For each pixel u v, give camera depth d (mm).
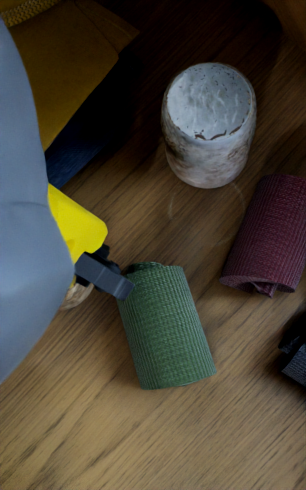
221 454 506
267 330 526
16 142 163
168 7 597
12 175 160
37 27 536
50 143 507
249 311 530
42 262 157
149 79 582
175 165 534
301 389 514
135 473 505
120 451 510
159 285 496
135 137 570
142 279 498
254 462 503
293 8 543
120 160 565
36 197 170
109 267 413
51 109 513
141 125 572
